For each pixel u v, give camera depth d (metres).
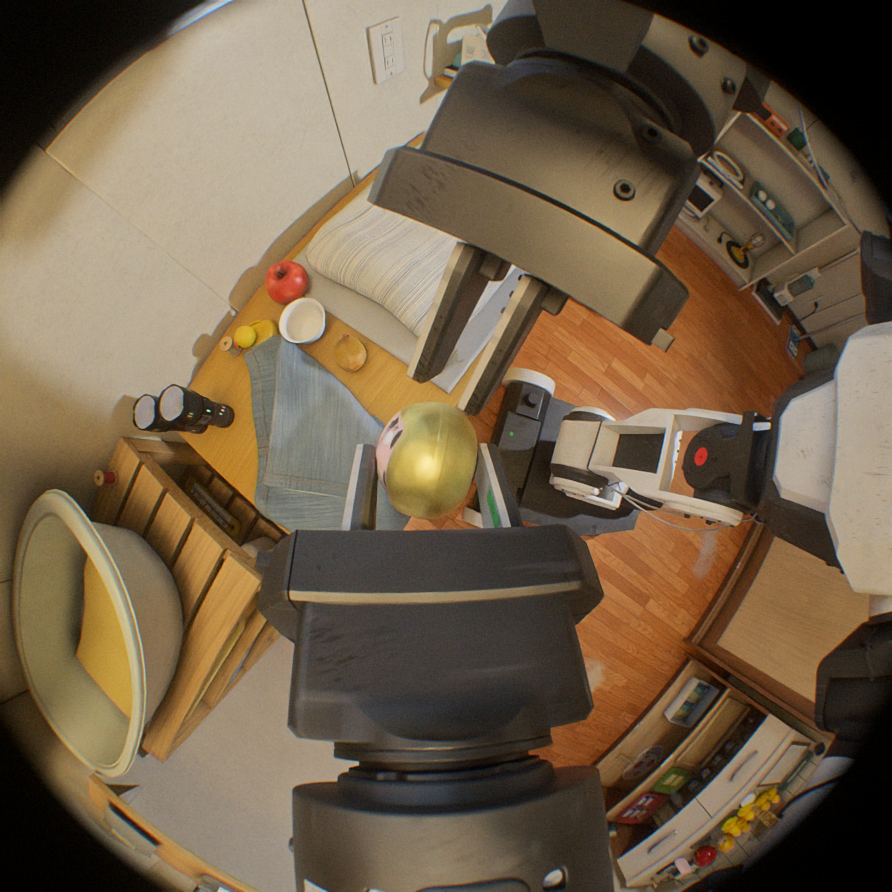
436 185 0.088
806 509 0.229
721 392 1.402
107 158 0.148
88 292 0.239
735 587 1.284
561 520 1.202
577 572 0.100
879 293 0.134
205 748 0.571
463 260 0.108
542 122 0.068
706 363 1.405
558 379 1.389
